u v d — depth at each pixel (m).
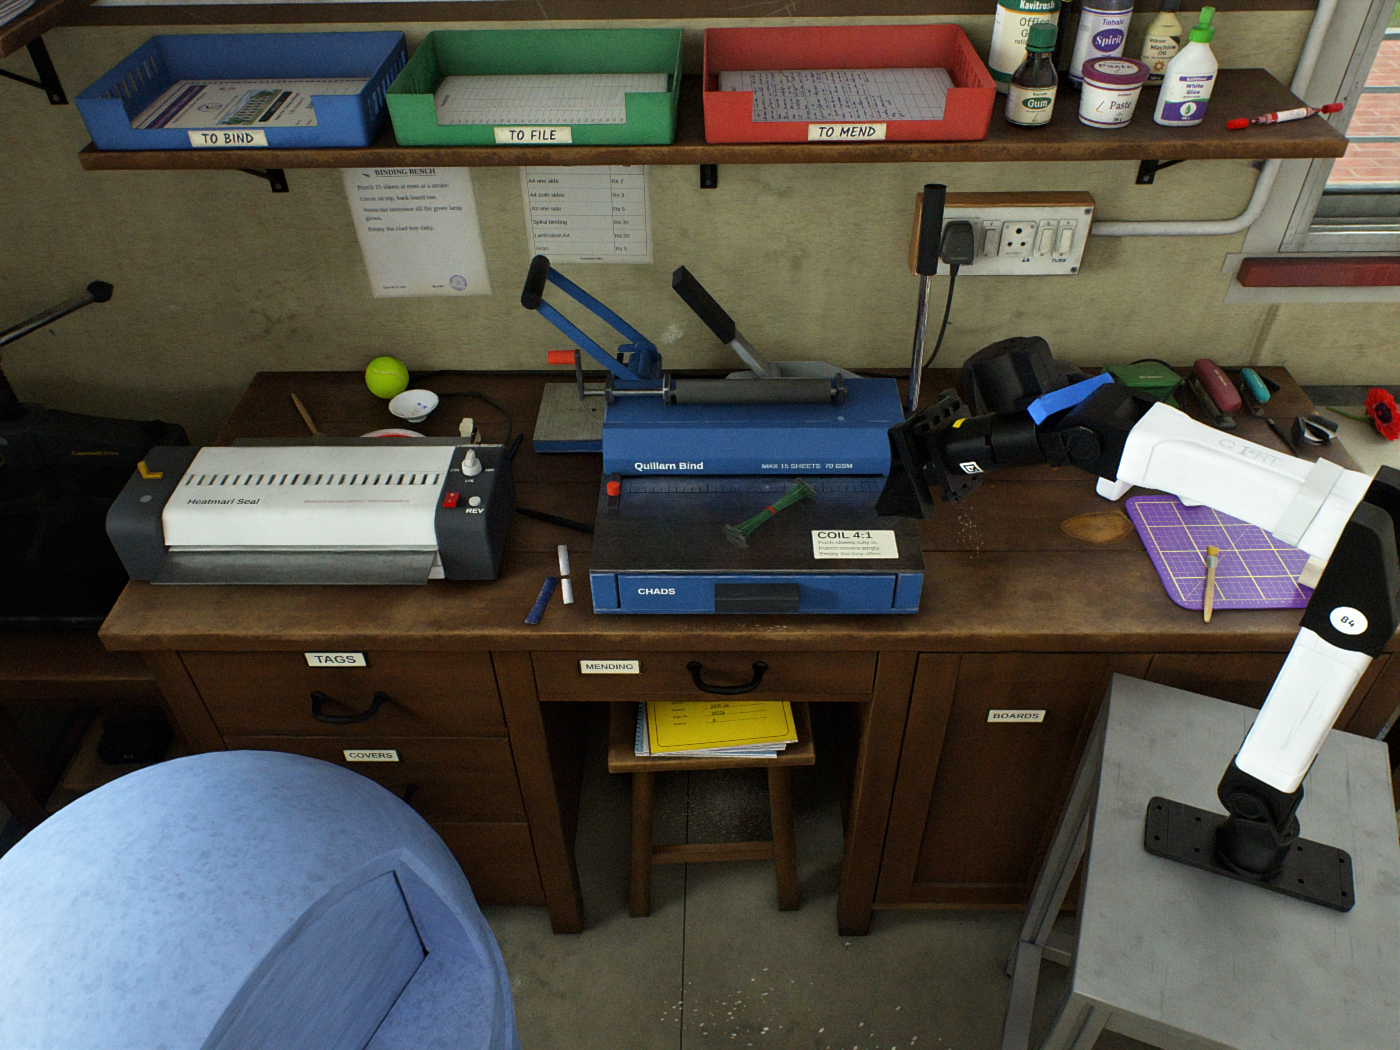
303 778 0.879
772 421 1.359
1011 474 1.506
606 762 2.107
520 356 1.724
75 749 1.943
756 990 1.754
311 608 1.325
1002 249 1.533
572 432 1.550
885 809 1.567
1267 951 1.026
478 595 1.338
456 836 1.633
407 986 0.937
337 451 1.394
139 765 1.836
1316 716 0.934
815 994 1.747
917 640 1.285
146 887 0.746
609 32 1.376
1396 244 1.568
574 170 1.515
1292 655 0.921
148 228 1.585
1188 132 1.237
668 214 1.557
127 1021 0.695
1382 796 1.157
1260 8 1.359
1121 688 1.278
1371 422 1.654
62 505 1.598
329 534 1.306
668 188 1.531
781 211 1.552
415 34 1.396
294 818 0.824
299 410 1.647
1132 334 1.680
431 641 1.300
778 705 1.593
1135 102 1.240
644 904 1.833
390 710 1.430
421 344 1.712
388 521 1.301
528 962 1.797
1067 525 1.421
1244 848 1.061
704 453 1.352
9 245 1.607
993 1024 1.706
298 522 1.304
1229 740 1.217
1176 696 1.267
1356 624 0.840
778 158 1.236
